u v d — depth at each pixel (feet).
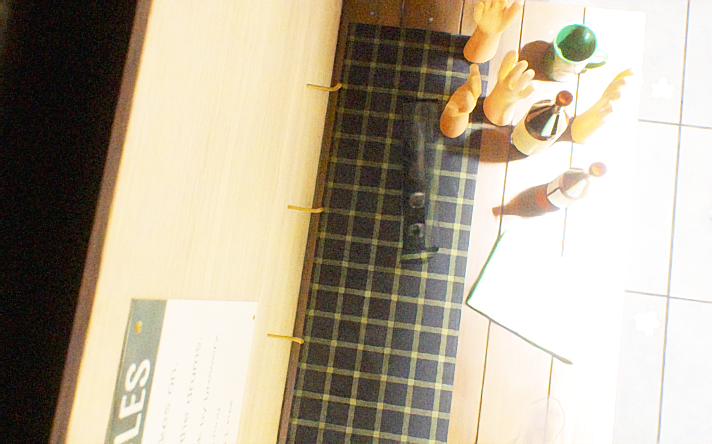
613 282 3.754
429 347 3.764
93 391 1.234
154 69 1.317
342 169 3.956
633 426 6.407
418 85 4.003
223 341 2.162
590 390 3.674
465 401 3.709
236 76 1.919
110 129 1.845
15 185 1.430
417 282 3.825
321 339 3.813
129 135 1.242
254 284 2.561
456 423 3.695
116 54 1.821
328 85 3.947
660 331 6.523
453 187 3.892
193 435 1.949
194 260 1.750
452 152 3.926
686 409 6.398
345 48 4.070
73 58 1.598
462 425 3.691
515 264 3.759
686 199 6.702
